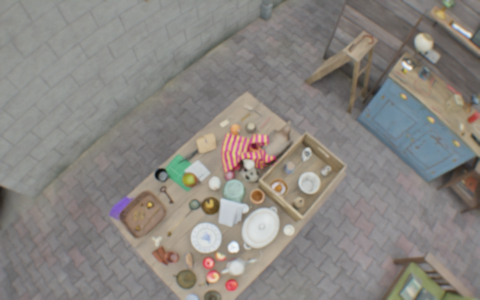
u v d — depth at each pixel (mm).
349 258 2364
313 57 3335
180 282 1595
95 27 1902
